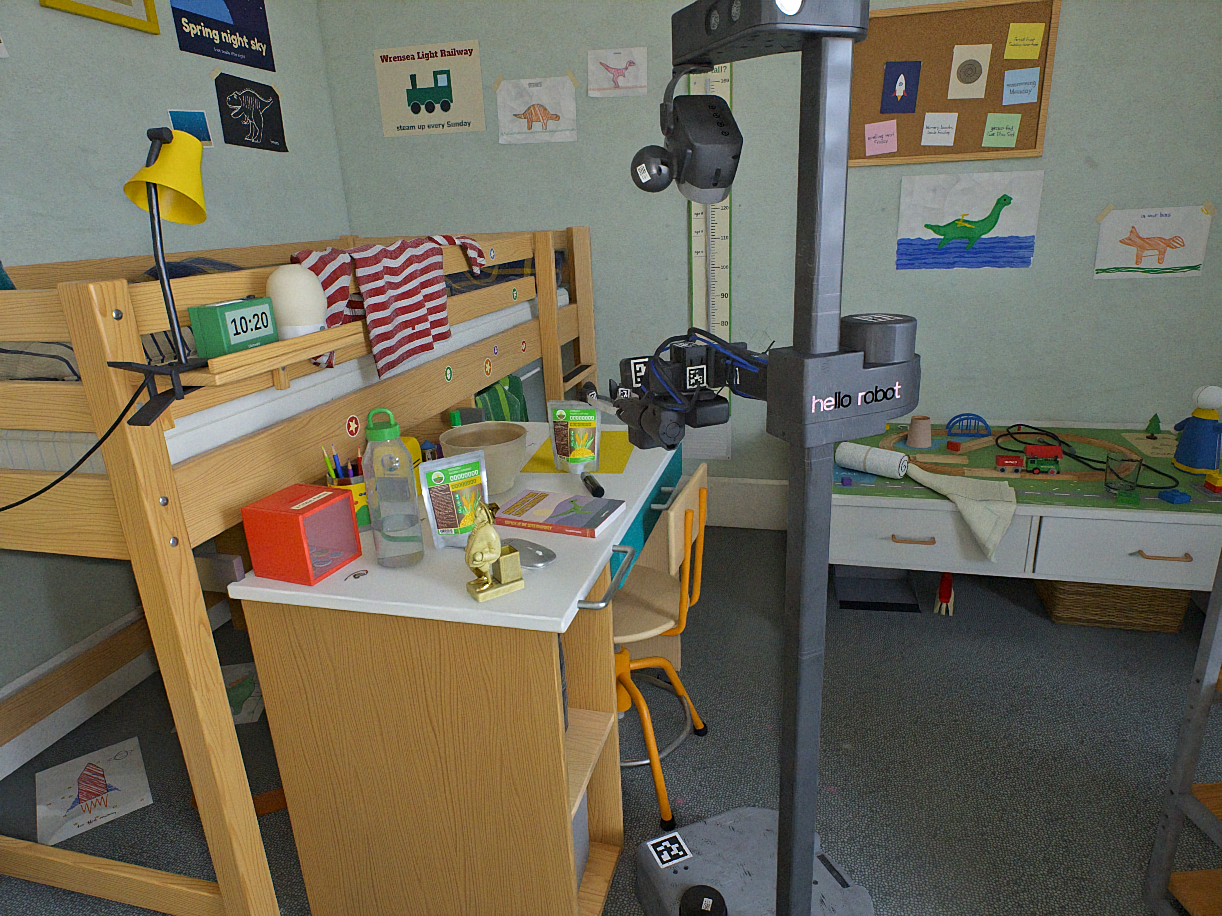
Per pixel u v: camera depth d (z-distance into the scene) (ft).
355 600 3.450
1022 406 8.555
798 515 2.838
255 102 8.244
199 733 3.641
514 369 7.187
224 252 7.650
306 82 9.033
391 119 9.359
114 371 3.086
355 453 4.778
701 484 5.124
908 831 5.020
